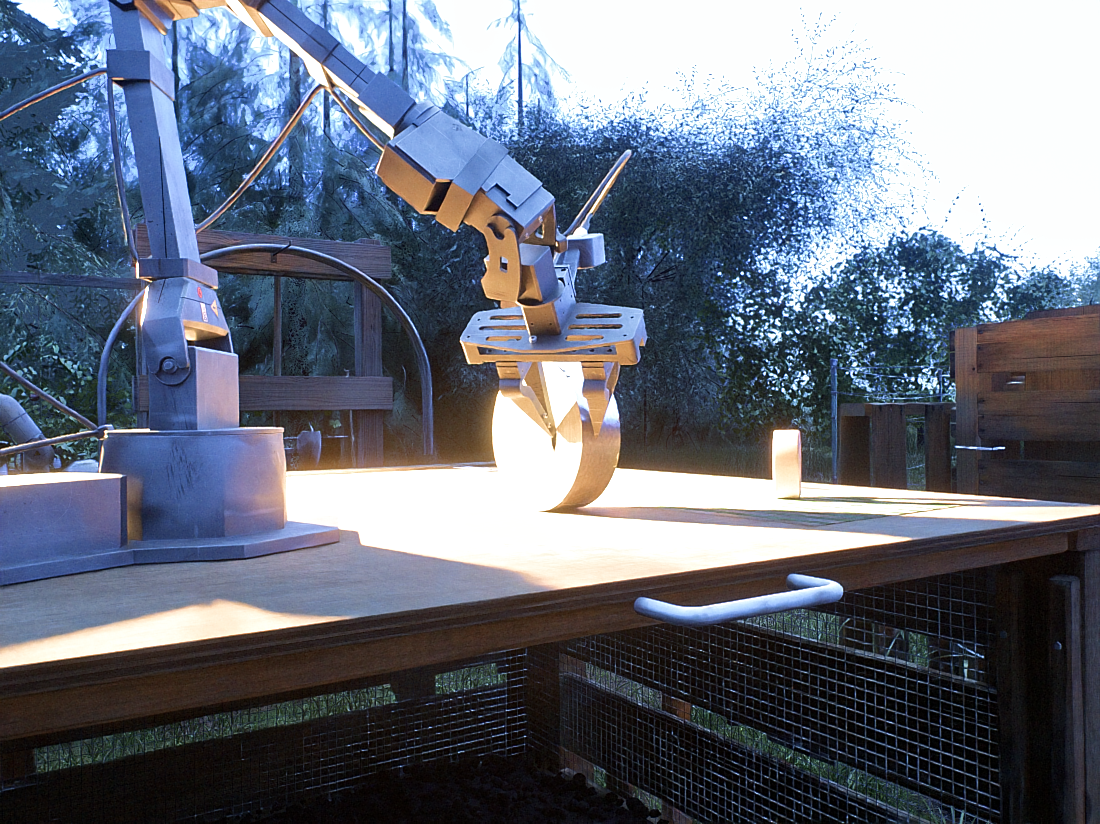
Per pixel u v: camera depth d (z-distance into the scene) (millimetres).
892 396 17340
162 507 613
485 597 459
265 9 658
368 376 3889
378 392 3871
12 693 344
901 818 1082
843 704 1150
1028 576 824
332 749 1451
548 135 13269
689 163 12295
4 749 1147
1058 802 780
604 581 498
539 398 805
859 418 2732
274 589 488
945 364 17718
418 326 13687
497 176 663
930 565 661
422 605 442
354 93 666
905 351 18614
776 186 12151
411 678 1525
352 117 730
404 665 439
